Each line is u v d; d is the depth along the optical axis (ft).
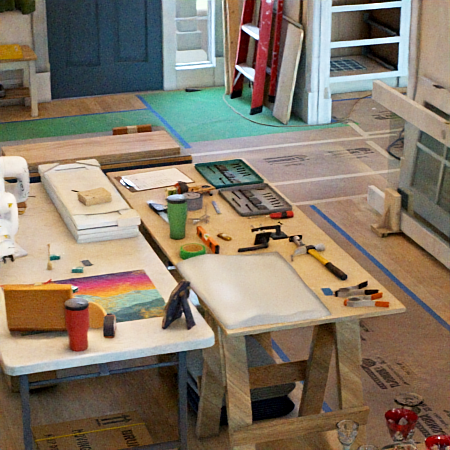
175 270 21.023
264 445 17.912
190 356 19.145
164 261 19.641
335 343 16.824
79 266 17.315
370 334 20.999
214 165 20.713
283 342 20.780
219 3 33.882
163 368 19.783
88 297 16.398
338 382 16.894
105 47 33.493
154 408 18.893
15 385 19.171
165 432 18.267
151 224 18.512
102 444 17.743
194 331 15.478
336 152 29.478
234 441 16.456
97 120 31.981
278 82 32.101
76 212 18.351
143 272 17.095
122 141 22.007
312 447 17.847
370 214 25.899
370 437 18.066
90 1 32.956
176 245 17.782
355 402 16.913
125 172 20.580
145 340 15.277
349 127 31.188
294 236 17.826
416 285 22.732
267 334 20.185
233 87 33.496
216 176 20.308
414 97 25.896
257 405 18.443
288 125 31.390
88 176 19.751
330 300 16.084
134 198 19.493
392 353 20.378
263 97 33.027
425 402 18.944
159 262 17.402
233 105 33.010
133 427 18.148
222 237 17.947
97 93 33.890
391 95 24.465
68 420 18.610
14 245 17.738
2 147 21.798
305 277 16.736
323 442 17.963
